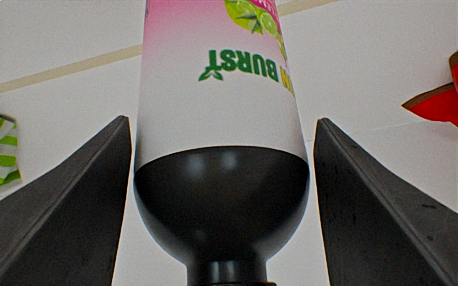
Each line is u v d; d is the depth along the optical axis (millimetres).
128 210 521
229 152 77
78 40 277
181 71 91
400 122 439
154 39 105
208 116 81
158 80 94
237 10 101
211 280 78
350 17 269
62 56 294
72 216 61
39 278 52
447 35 294
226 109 82
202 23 97
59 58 296
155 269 463
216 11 99
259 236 78
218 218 75
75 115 383
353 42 296
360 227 65
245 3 104
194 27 97
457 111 356
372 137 447
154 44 104
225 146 77
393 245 53
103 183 75
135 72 318
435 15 272
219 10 100
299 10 260
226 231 76
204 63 90
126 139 91
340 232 74
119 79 327
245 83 87
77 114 381
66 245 60
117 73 318
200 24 97
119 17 258
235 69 89
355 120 427
